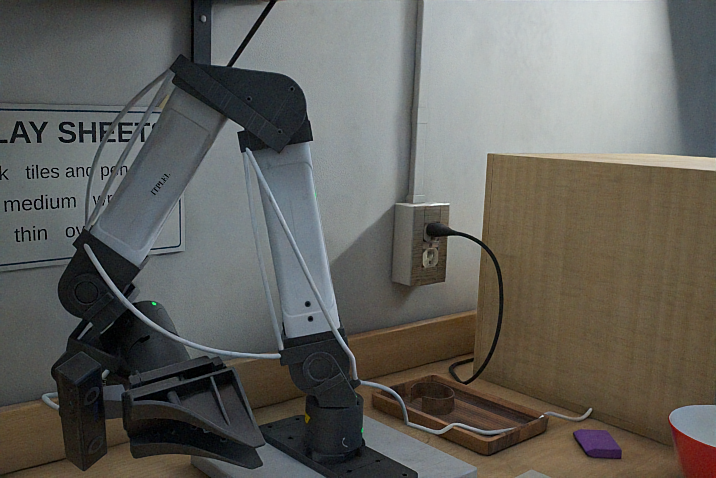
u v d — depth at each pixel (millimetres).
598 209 989
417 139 1143
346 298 1112
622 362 980
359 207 1103
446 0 1159
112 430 872
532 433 945
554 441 941
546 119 1371
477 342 1160
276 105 719
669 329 929
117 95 842
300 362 775
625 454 912
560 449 919
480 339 1155
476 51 1221
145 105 865
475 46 1217
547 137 1380
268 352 1021
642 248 948
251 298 1000
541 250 1060
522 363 1099
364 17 1058
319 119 1032
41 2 775
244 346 1004
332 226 1074
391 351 1159
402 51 1114
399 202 1155
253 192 978
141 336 749
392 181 1139
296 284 770
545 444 931
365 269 1129
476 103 1239
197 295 946
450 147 1213
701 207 889
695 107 1739
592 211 996
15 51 766
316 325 770
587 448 902
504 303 1115
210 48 900
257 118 717
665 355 936
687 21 1657
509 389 1121
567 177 1020
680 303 916
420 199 1161
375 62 1083
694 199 894
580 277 1017
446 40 1172
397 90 1119
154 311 777
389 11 1087
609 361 994
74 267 734
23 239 795
